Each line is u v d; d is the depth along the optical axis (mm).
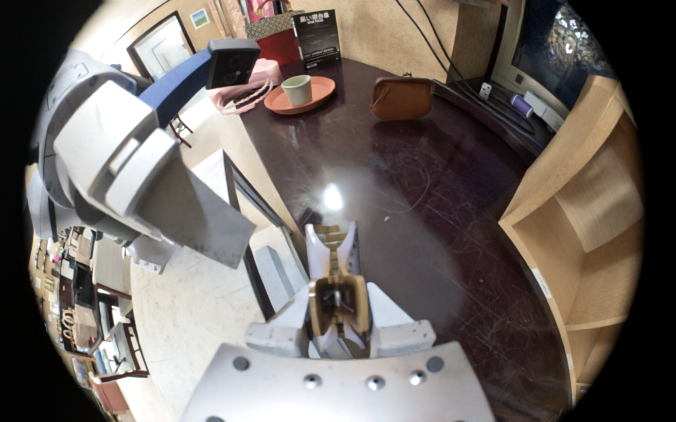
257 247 813
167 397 116
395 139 252
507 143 220
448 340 125
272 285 626
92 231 120
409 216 194
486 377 87
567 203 125
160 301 244
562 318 68
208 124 1835
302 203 218
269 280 636
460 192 199
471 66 268
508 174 201
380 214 199
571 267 94
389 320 68
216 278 265
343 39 419
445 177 211
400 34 269
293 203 220
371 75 375
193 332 215
